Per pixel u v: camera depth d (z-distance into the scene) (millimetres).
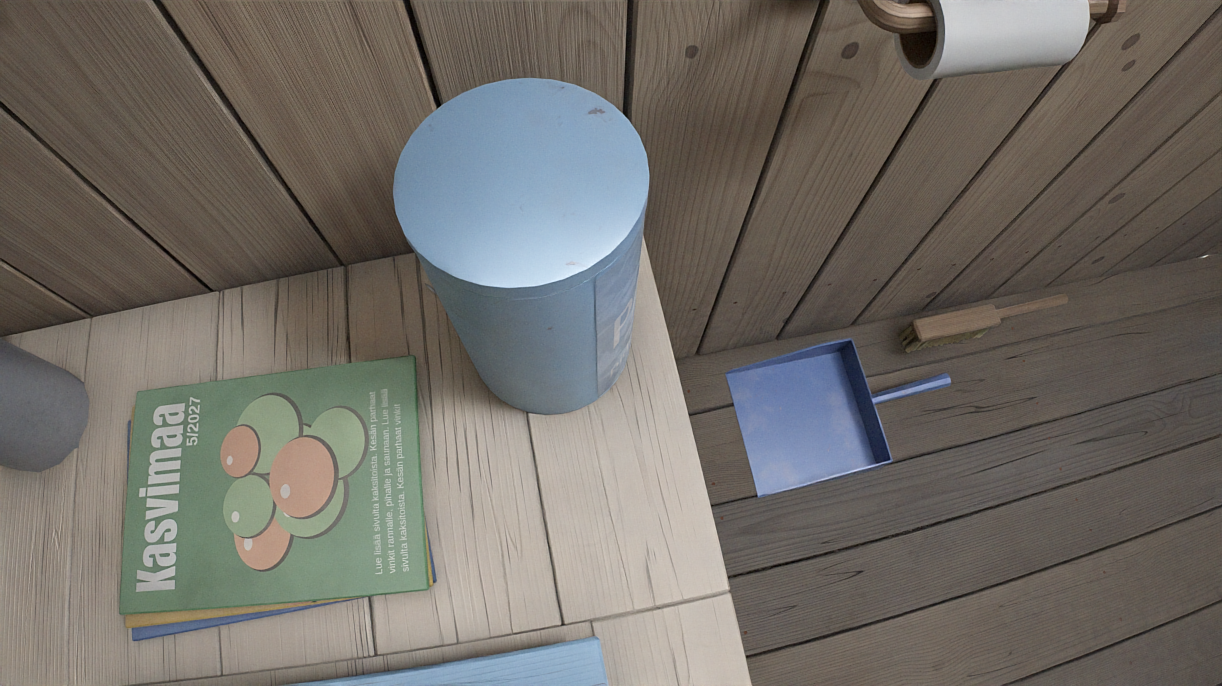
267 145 428
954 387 1027
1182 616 888
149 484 488
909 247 806
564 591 481
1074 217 818
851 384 1025
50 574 472
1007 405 1015
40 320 553
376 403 518
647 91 462
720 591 482
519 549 492
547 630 469
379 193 507
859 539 936
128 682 444
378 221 541
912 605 897
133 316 564
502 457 519
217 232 502
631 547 494
